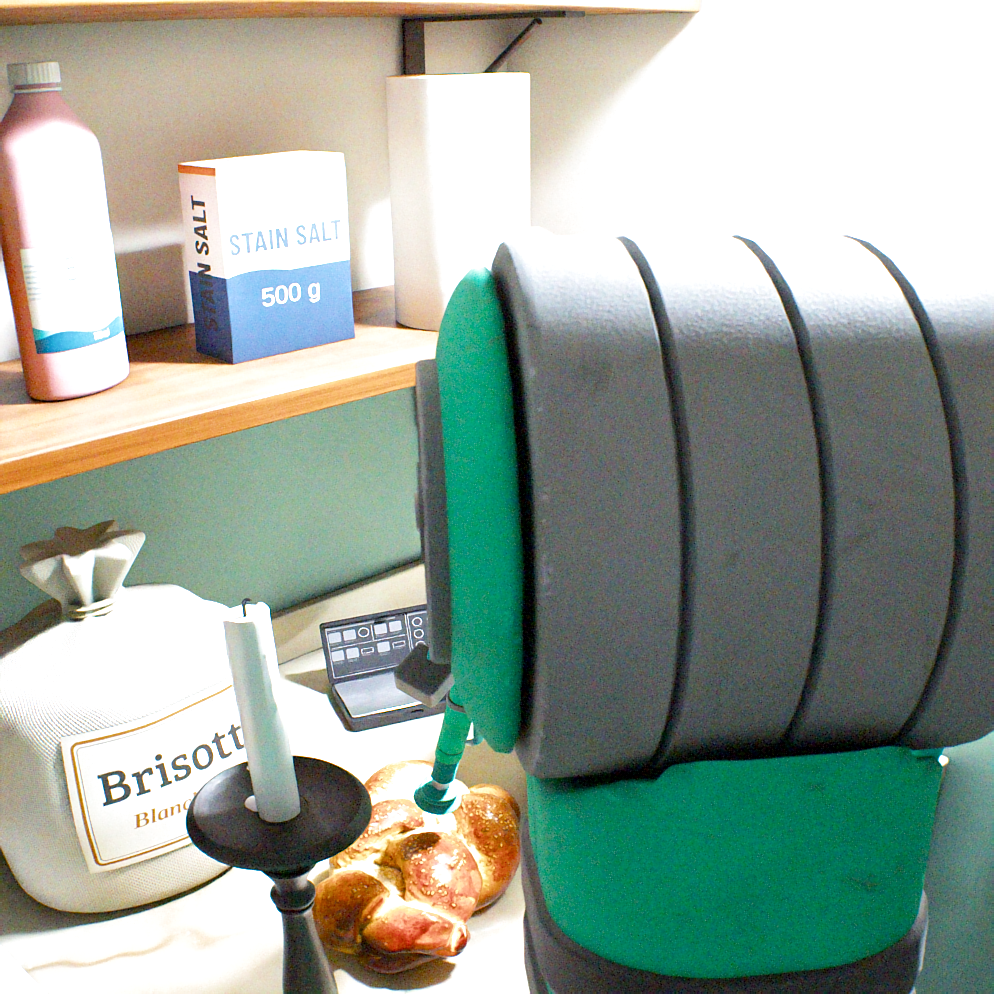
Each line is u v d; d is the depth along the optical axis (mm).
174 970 741
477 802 823
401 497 1184
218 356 830
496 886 794
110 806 740
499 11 883
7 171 667
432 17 947
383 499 1168
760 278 164
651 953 177
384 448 1145
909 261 169
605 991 181
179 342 884
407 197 860
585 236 182
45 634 757
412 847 773
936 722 169
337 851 535
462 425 160
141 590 829
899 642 155
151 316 923
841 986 176
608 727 161
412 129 831
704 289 161
